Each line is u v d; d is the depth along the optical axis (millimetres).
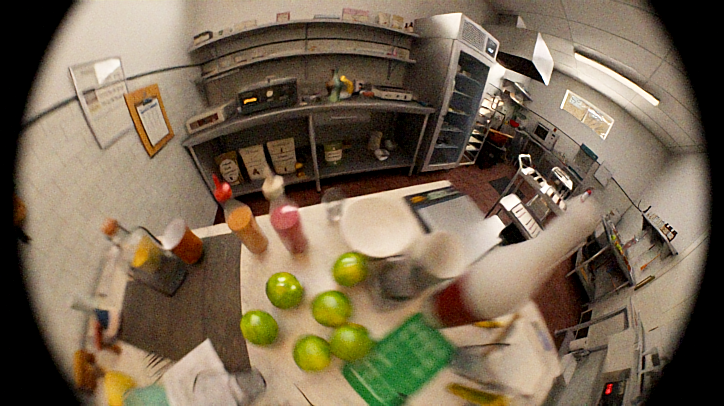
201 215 965
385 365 167
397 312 239
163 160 523
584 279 596
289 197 1614
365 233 348
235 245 289
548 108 1786
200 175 1003
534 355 108
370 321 226
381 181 1900
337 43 1156
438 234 240
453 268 228
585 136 1063
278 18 680
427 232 345
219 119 857
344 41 1157
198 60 640
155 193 453
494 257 127
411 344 193
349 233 323
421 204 391
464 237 316
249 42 818
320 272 283
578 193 1497
